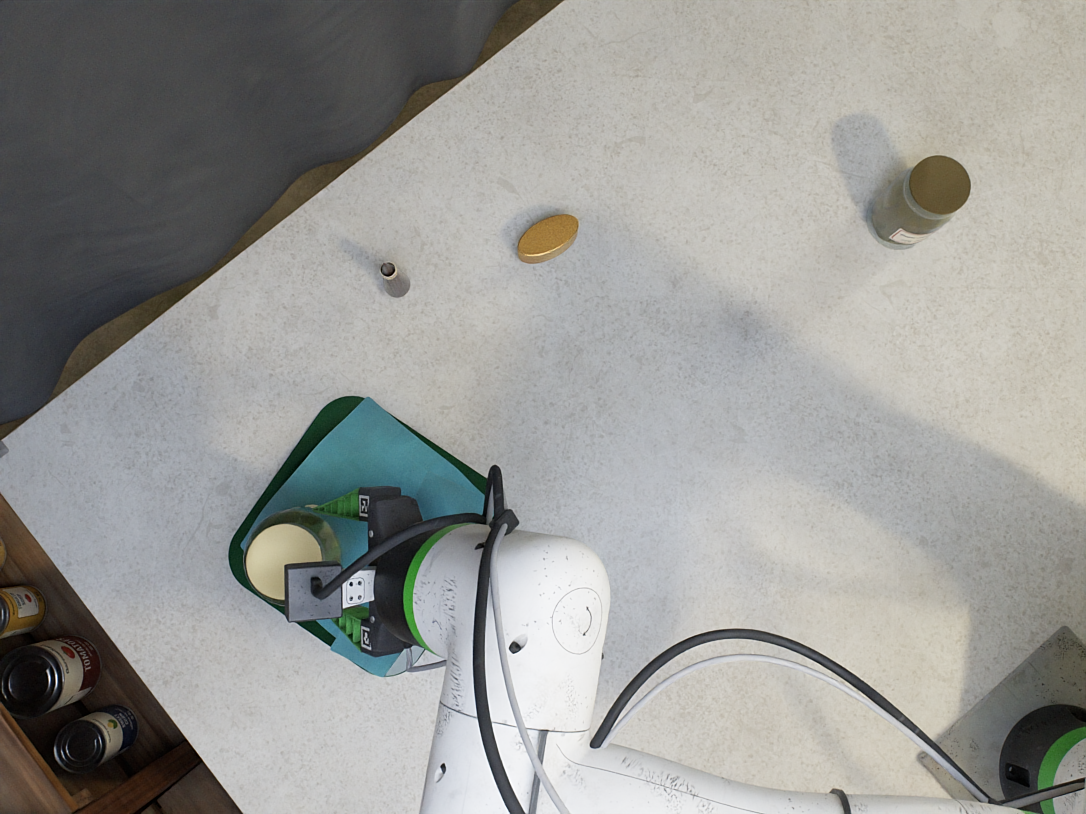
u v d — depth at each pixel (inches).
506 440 44.71
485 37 46.78
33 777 42.69
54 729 56.61
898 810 22.54
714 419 44.87
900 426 44.86
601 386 45.05
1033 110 46.88
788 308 45.56
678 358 45.24
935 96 46.96
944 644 43.58
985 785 42.33
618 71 47.06
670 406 44.94
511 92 46.90
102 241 37.95
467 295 45.59
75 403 44.86
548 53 47.17
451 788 22.85
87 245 37.65
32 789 42.62
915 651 43.54
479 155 46.48
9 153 29.93
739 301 45.60
